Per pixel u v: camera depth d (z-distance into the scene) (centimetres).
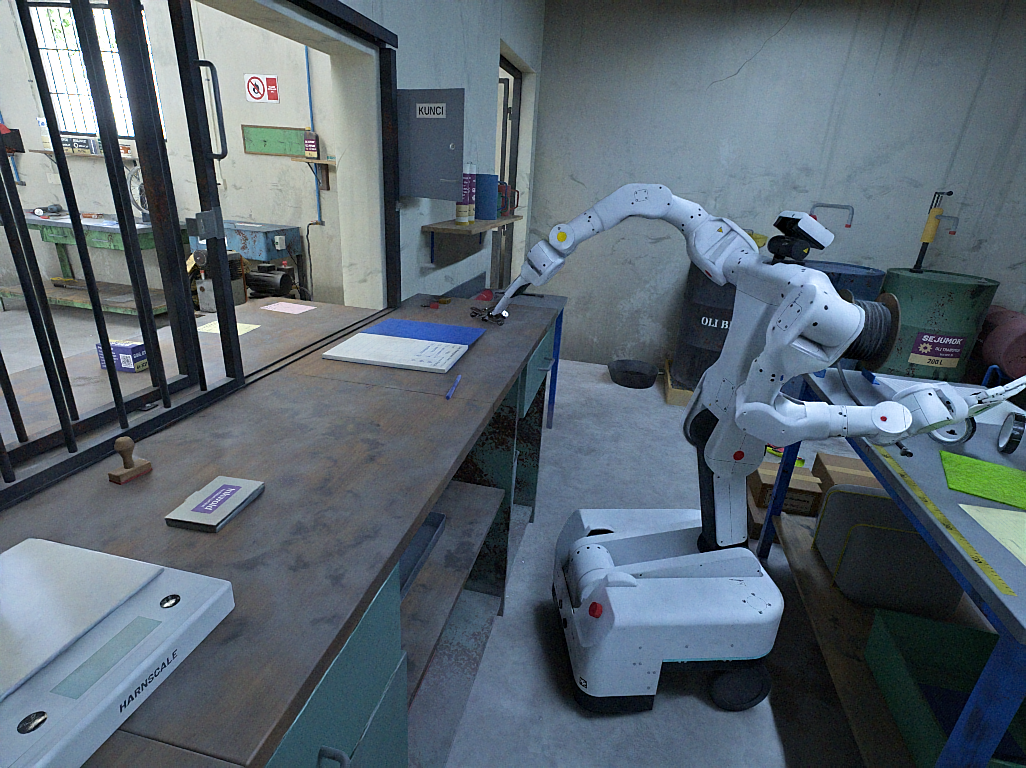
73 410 93.3
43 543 61.1
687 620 143.1
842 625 165.6
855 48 339.8
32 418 99.2
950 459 134.1
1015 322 331.5
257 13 120.9
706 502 160.0
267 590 63.4
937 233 364.1
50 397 107.7
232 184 466.4
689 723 155.7
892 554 163.0
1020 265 360.3
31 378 115.7
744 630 145.6
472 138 257.2
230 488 79.8
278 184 456.9
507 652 174.4
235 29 420.5
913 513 116.3
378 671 72.5
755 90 358.7
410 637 114.3
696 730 153.9
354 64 162.0
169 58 440.3
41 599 53.7
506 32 288.3
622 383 402.9
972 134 341.9
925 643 150.6
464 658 161.3
